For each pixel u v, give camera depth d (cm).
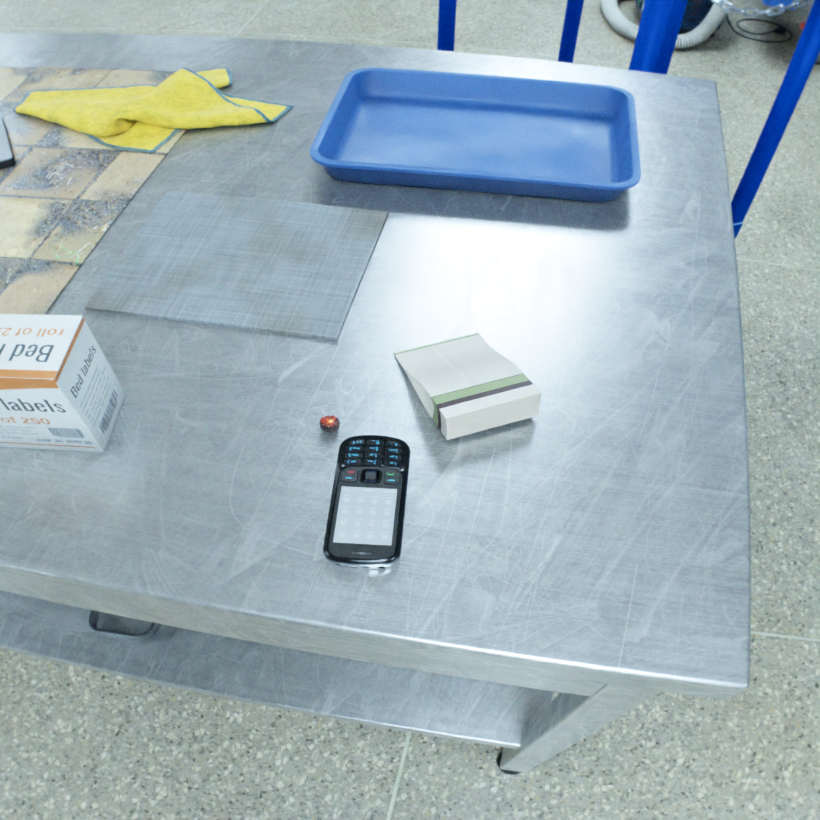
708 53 266.0
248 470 53.2
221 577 48.2
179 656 103.7
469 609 46.9
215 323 61.5
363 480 51.5
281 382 58.1
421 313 62.5
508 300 63.5
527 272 65.6
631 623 46.3
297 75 87.1
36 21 287.0
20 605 107.9
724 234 69.1
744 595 47.3
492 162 75.3
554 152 76.5
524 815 113.4
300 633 48.6
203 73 87.1
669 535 50.0
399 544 48.5
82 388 49.8
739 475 52.9
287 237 67.9
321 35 270.8
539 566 48.7
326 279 64.5
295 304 62.6
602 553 49.3
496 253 67.1
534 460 53.7
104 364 53.1
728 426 55.5
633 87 85.9
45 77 88.2
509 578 48.2
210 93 83.0
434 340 60.7
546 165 75.0
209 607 47.2
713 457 53.8
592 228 69.4
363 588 47.8
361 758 119.2
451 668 58.1
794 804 112.9
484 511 51.2
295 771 117.8
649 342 60.7
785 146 227.5
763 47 271.5
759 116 238.4
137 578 48.1
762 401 164.5
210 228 68.7
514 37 270.1
